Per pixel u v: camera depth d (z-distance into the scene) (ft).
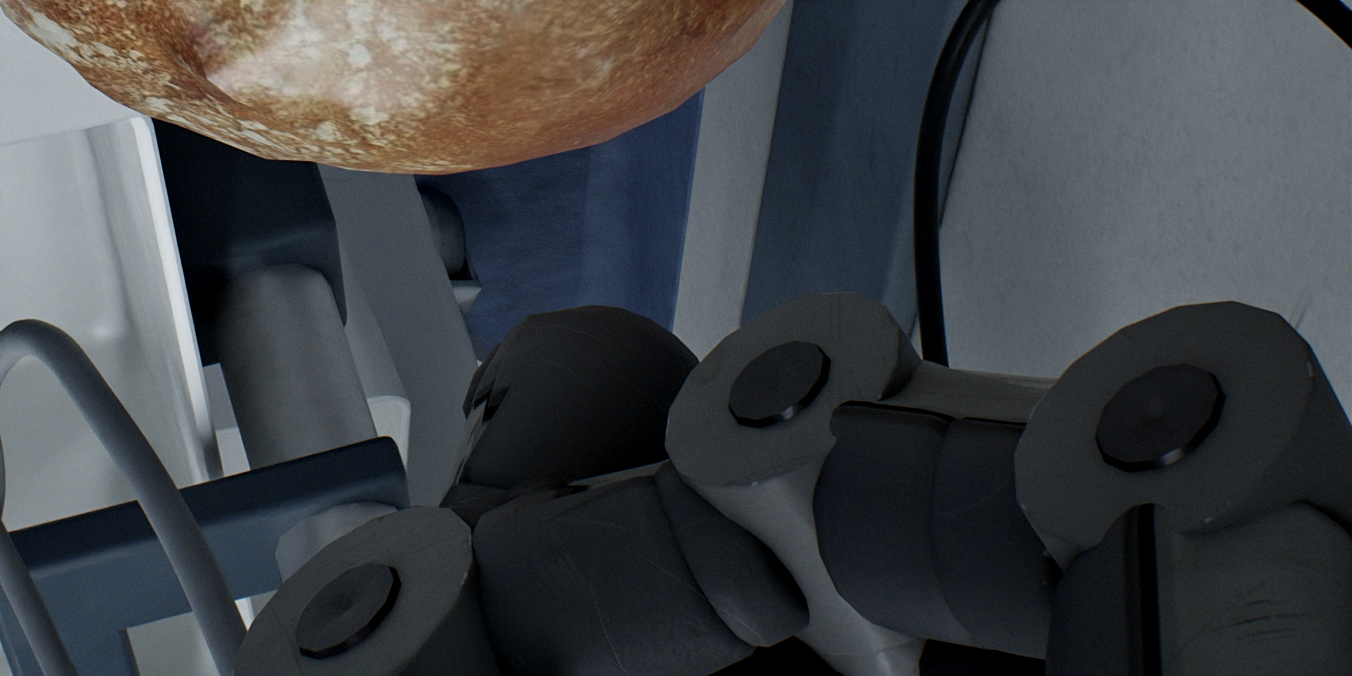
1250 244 3.580
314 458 2.249
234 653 1.567
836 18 4.787
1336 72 3.262
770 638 0.554
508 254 6.850
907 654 0.576
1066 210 4.173
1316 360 0.473
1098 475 0.477
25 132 1.199
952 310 4.750
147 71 0.942
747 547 0.542
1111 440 0.479
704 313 6.348
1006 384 0.531
